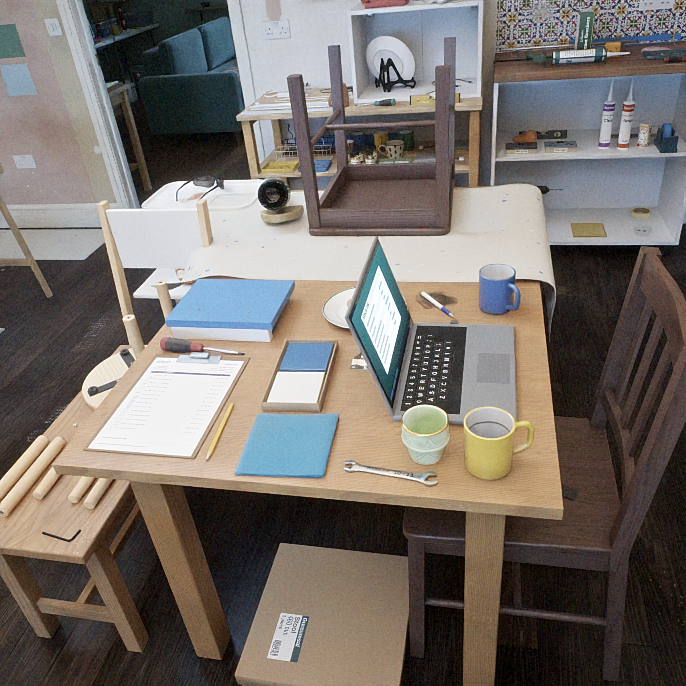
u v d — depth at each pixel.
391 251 1.789
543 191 3.208
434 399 1.201
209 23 6.158
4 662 1.673
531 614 1.424
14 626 1.759
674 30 2.981
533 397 1.205
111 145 3.907
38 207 4.253
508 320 1.437
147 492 1.295
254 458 1.127
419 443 1.045
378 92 3.148
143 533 1.993
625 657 1.528
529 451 1.088
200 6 7.624
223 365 1.388
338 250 1.827
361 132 3.413
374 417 1.201
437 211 1.813
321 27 3.292
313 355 1.362
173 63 5.447
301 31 3.322
